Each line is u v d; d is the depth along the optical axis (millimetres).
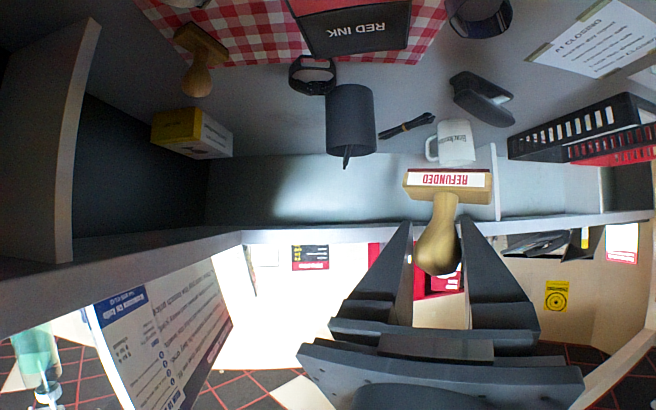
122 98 317
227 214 777
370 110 353
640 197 685
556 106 353
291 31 225
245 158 787
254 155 782
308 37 231
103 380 2424
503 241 3930
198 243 369
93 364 2700
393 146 706
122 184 396
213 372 3147
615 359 1288
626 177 756
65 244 150
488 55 247
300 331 3478
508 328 68
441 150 491
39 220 140
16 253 138
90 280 158
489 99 315
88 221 318
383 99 395
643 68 179
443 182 149
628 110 242
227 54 240
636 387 1014
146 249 249
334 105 351
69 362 2550
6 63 146
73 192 284
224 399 2585
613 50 173
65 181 152
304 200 784
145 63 245
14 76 145
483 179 134
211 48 217
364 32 224
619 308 2280
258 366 3351
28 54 147
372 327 88
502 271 93
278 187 785
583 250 913
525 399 50
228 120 467
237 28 213
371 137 349
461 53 252
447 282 762
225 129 509
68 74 146
